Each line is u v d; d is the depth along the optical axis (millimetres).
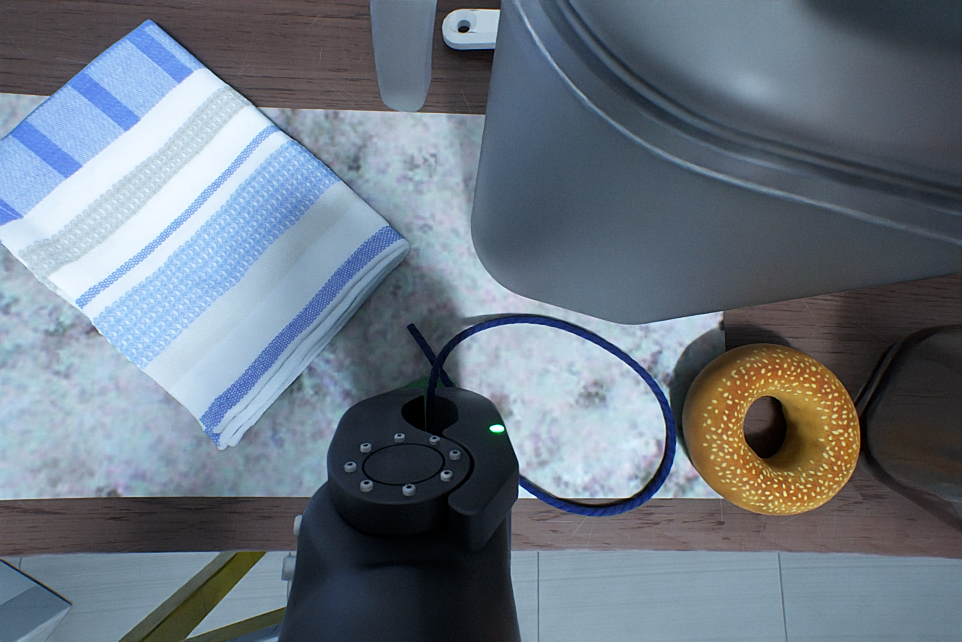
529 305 295
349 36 312
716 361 274
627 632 1085
